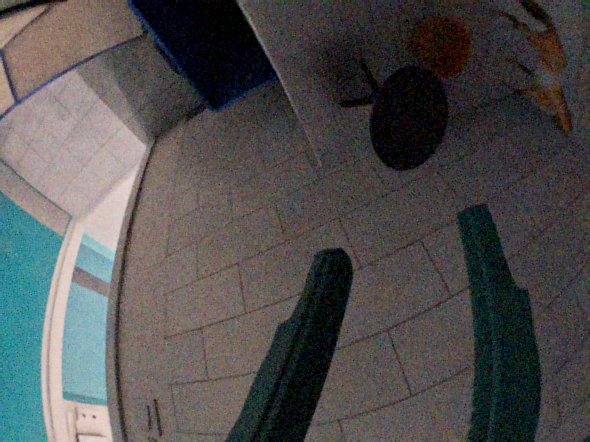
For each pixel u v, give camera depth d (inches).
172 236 22.28
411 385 9.05
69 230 47.58
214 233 19.97
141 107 36.88
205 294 16.98
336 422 9.35
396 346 10.49
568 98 8.08
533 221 9.81
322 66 8.88
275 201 19.07
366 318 11.95
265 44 7.68
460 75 9.93
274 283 15.31
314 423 9.69
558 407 3.50
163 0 17.37
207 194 23.36
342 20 7.34
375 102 6.95
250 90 21.21
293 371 2.34
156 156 37.14
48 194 40.97
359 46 8.36
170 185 28.90
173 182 27.97
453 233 12.17
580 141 8.85
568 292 6.64
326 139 11.97
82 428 24.00
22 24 8.54
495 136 13.77
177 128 40.00
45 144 32.22
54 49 17.15
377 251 13.71
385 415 8.68
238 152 25.13
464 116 15.95
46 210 40.05
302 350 2.54
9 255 25.82
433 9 6.88
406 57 8.96
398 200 14.84
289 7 6.65
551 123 11.42
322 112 10.69
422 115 7.66
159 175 32.22
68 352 33.84
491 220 2.11
